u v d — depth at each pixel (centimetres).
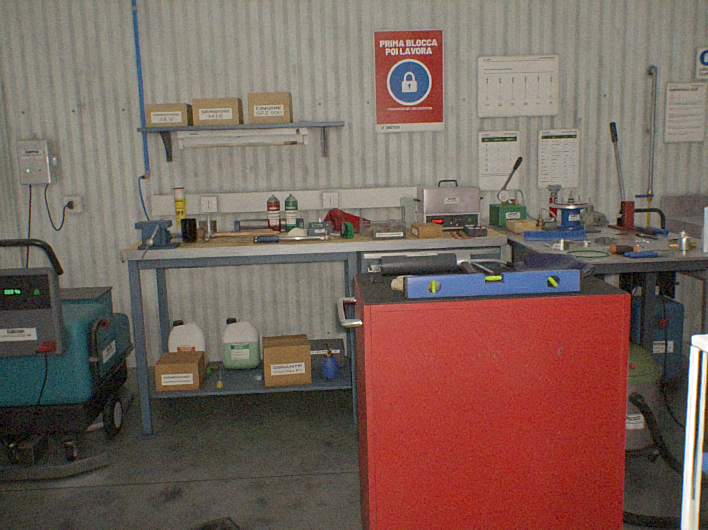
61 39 347.2
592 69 363.0
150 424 322.1
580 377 174.2
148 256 304.9
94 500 264.9
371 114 361.5
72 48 348.2
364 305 168.3
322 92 358.3
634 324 352.3
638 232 309.7
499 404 174.3
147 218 345.1
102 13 345.6
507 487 178.2
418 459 175.6
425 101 360.7
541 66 360.8
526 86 362.1
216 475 282.2
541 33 358.9
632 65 364.4
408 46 355.6
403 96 359.7
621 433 177.4
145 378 318.3
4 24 344.1
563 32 359.7
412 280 171.8
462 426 174.8
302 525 242.6
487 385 173.3
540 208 373.9
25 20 344.3
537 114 364.9
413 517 178.2
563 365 173.5
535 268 203.0
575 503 180.0
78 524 248.0
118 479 281.4
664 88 366.6
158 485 275.2
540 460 177.4
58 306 278.5
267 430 325.8
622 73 364.3
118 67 351.0
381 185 367.2
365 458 185.6
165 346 368.4
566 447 177.2
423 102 360.7
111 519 250.7
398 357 170.9
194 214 364.6
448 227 332.8
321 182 366.0
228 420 339.5
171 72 352.7
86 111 353.0
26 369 287.3
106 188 360.6
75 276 366.7
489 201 372.4
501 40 358.0
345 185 366.9
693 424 51.2
